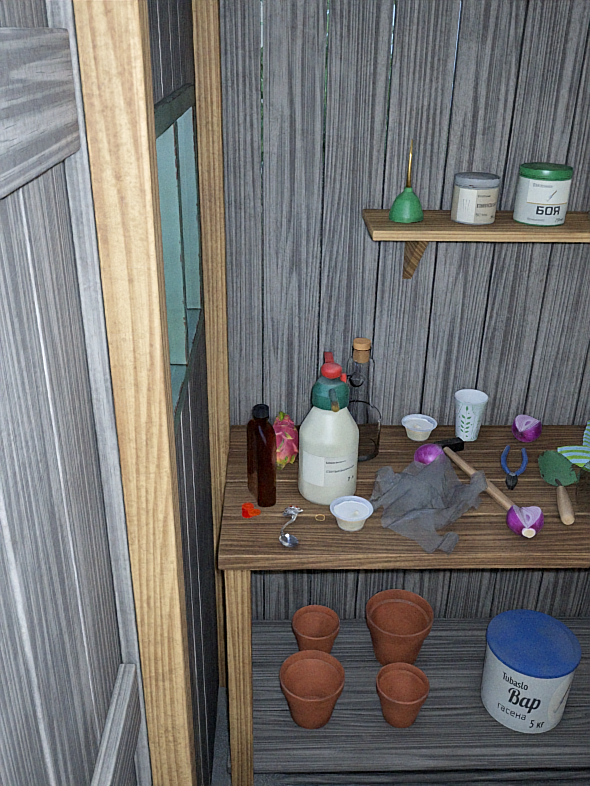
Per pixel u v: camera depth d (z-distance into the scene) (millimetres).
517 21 1490
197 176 1432
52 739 598
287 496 1586
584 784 1913
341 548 1430
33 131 489
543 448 1790
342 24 1483
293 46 1498
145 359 704
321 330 1767
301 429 1530
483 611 2167
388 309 1749
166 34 1078
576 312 1768
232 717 1621
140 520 784
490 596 2143
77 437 676
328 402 1474
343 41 1496
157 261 673
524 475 1679
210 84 1477
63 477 631
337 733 1808
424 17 1481
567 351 1812
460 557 1424
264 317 1749
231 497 1579
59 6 573
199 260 1481
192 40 1436
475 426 1793
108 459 751
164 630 852
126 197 638
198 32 1436
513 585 2128
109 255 659
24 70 471
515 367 1826
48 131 522
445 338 1786
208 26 1432
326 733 1807
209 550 1848
